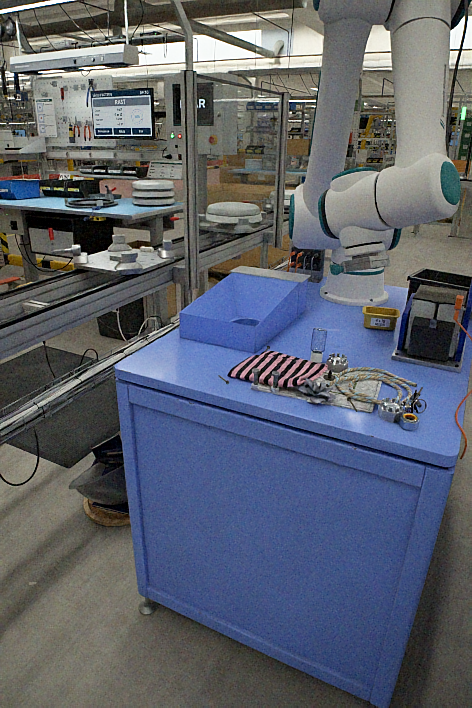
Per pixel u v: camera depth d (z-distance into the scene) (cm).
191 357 124.8
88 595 160.2
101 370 168.4
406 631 106.9
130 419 122.9
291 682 134.6
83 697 129.6
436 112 99.3
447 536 186.3
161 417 119.2
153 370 117.6
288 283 149.6
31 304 169.8
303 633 124.9
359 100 707.4
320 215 117.3
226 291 152.9
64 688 131.7
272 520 114.9
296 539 113.6
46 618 151.8
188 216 199.7
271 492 111.8
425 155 98.3
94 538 183.7
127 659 140.1
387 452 93.9
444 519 194.8
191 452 118.9
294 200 159.4
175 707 127.9
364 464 95.9
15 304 168.4
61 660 139.2
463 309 115.4
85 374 163.5
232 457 113.3
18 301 170.0
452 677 135.4
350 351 129.5
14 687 131.3
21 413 140.3
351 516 103.8
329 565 111.9
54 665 137.7
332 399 103.4
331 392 107.8
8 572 167.8
